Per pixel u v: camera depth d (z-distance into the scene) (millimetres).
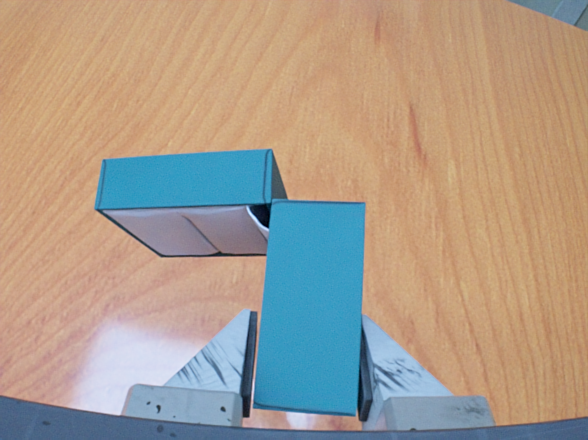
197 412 81
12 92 372
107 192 126
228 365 99
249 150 125
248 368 106
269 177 122
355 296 108
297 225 116
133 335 293
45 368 276
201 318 302
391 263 331
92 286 304
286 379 104
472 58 436
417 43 437
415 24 450
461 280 330
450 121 396
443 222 350
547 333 316
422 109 399
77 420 63
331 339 106
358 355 104
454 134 390
